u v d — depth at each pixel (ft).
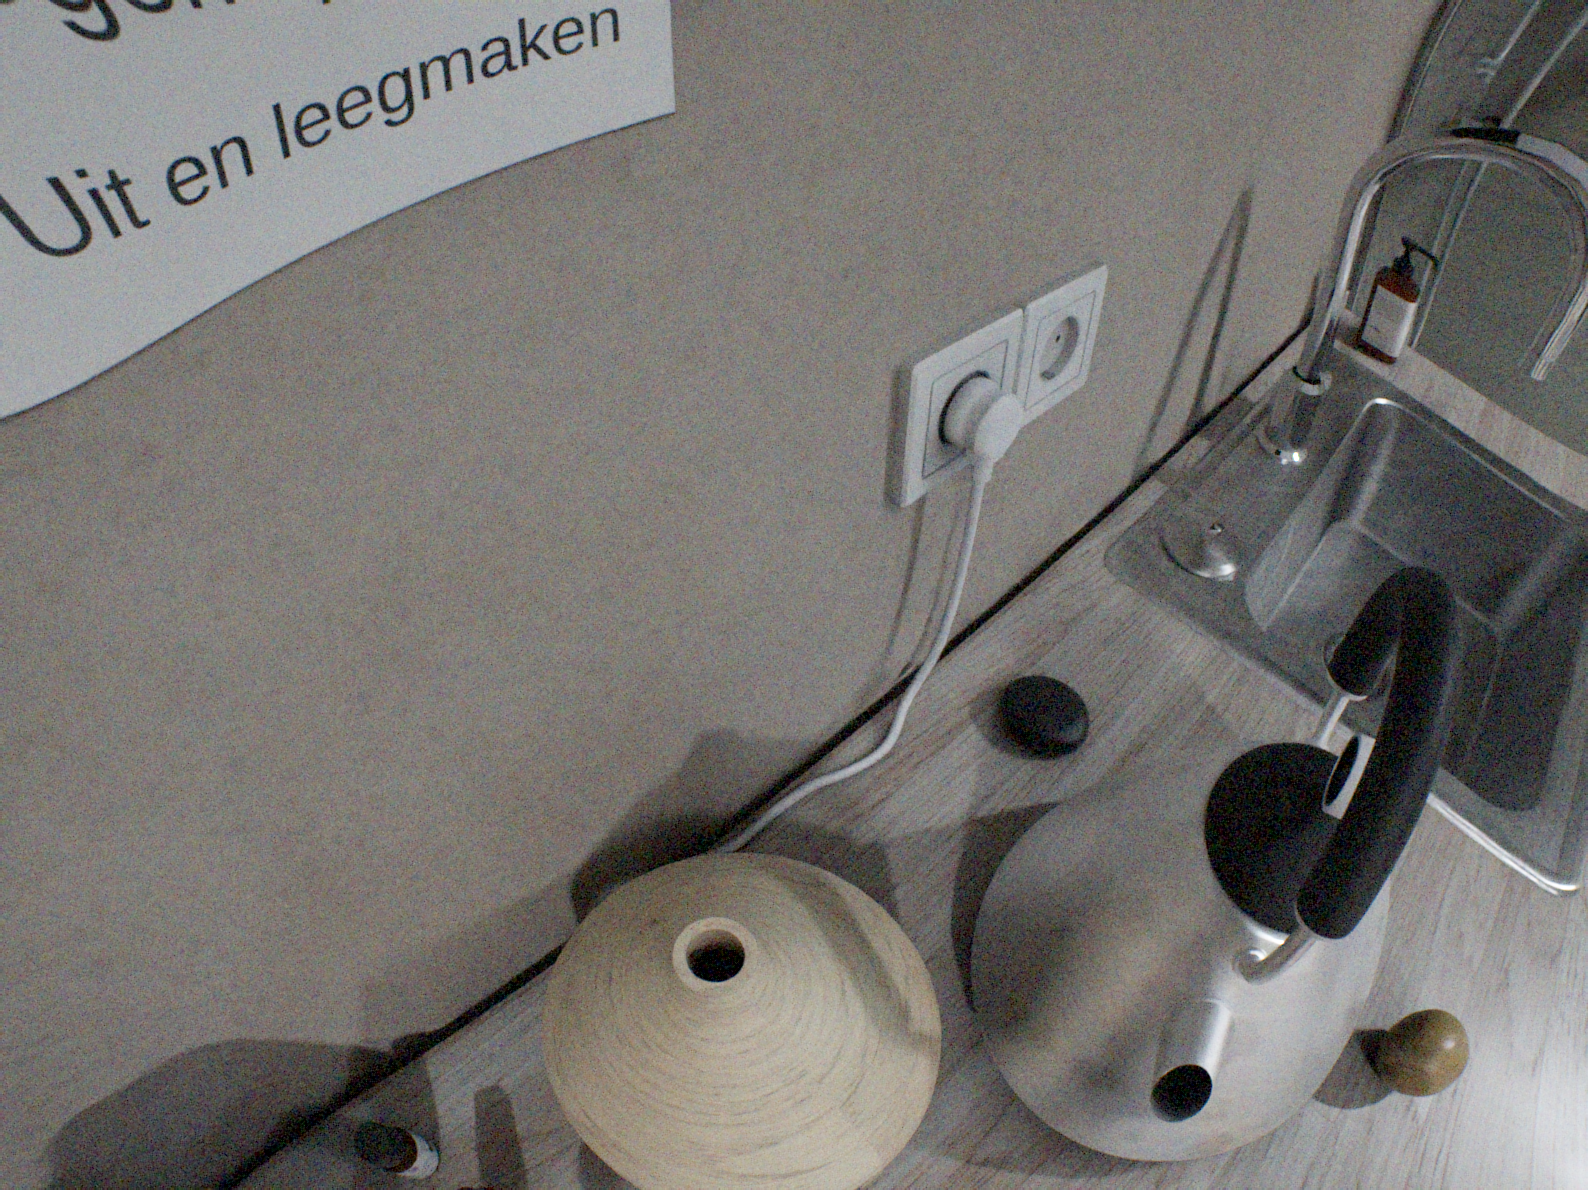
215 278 0.520
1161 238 1.679
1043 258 1.384
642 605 1.143
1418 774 0.648
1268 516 2.201
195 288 0.510
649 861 1.540
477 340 0.758
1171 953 0.962
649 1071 0.842
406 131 0.575
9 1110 0.743
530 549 0.949
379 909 1.062
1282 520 2.191
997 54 1.018
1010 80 1.067
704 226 0.873
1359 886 0.660
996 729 1.762
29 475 0.479
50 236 0.415
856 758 1.718
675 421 1.006
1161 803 1.092
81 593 0.551
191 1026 0.869
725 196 0.869
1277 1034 0.903
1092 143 1.297
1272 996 0.890
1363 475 2.875
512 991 1.447
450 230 0.673
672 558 1.136
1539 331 1.559
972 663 1.879
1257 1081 0.936
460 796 1.075
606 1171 1.141
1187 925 0.954
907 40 0.901
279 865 0.882
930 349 1.277
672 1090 0.831
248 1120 1.052
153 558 0.599
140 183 0.436
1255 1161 1.095
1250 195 1.951
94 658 0.585
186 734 0.704
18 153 0.389
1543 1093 1.134
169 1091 0.894
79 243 0.427
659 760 1.378
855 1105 0.875
